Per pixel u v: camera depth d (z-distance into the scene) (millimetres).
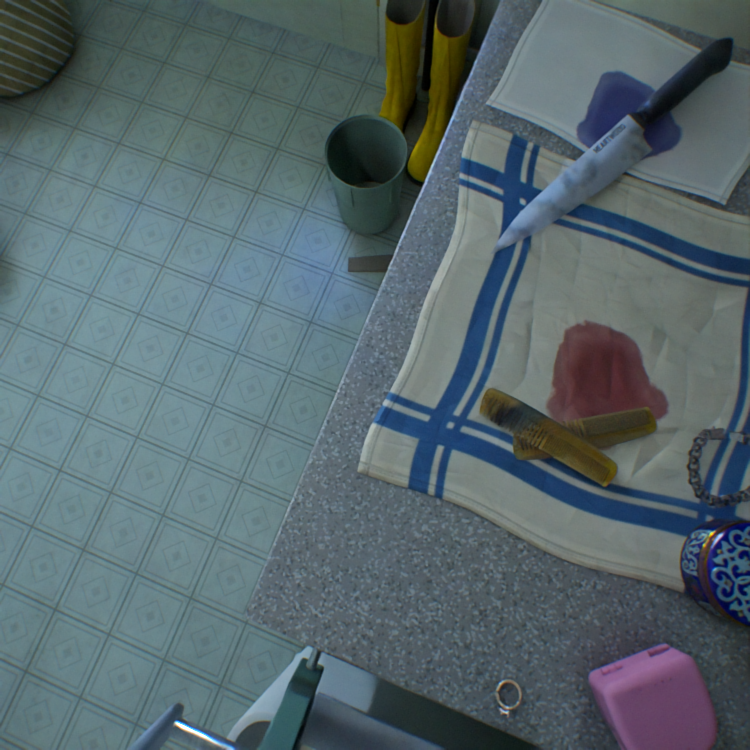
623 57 554
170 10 1673
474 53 1464
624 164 518
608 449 470
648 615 442
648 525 456
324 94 1601
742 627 439
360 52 1610
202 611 1303
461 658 437
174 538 1339
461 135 537
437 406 480
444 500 463
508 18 566
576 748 422
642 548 452
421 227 517
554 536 455
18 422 1405
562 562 452
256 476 1369
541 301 499
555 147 533
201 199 1533
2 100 1613
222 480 1368
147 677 1274
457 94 1465
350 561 454
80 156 1568
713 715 390
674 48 555
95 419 1404
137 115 1594
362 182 1533
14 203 1539
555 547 453
